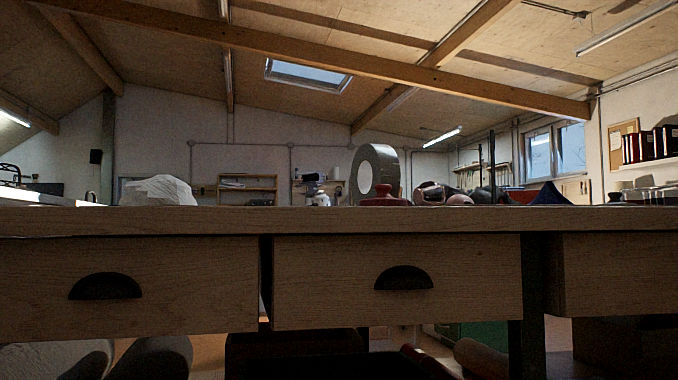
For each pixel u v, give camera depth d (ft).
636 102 16.955
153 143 28.878
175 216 2.511
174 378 4.817
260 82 25.069
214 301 2.662
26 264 2.508
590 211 2.946
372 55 17.731
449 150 32.077
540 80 19.364
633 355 6.517
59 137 27.968
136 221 2.475
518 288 2.990
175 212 2.512
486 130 27.274
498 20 15.186
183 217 2.517
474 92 18.344
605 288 3.098
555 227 2.896
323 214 2.651
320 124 30.794
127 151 28.580
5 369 4.015
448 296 2.905
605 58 16.647
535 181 22.370
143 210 2.485
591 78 18.446
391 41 17.854
